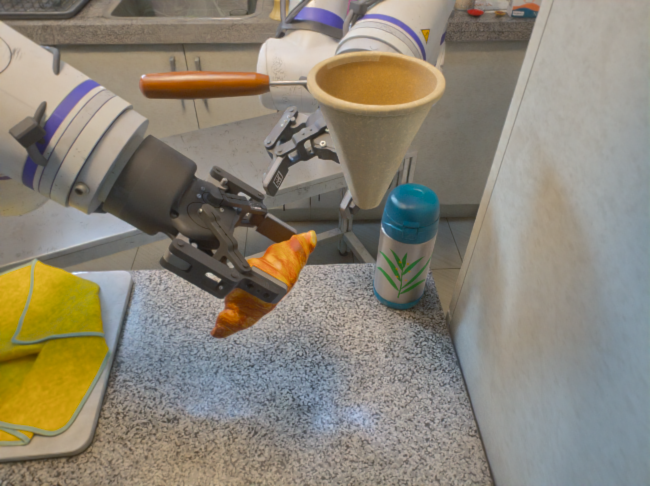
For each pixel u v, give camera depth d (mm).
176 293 661
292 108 521
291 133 529
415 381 566
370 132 347
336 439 514
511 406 442
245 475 486
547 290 370
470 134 1784
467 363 561
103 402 542
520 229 414
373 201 427
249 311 418
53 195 361
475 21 1478
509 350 443
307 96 663
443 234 2064
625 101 276
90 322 586
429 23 524
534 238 389
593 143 307
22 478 481
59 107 336
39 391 528
